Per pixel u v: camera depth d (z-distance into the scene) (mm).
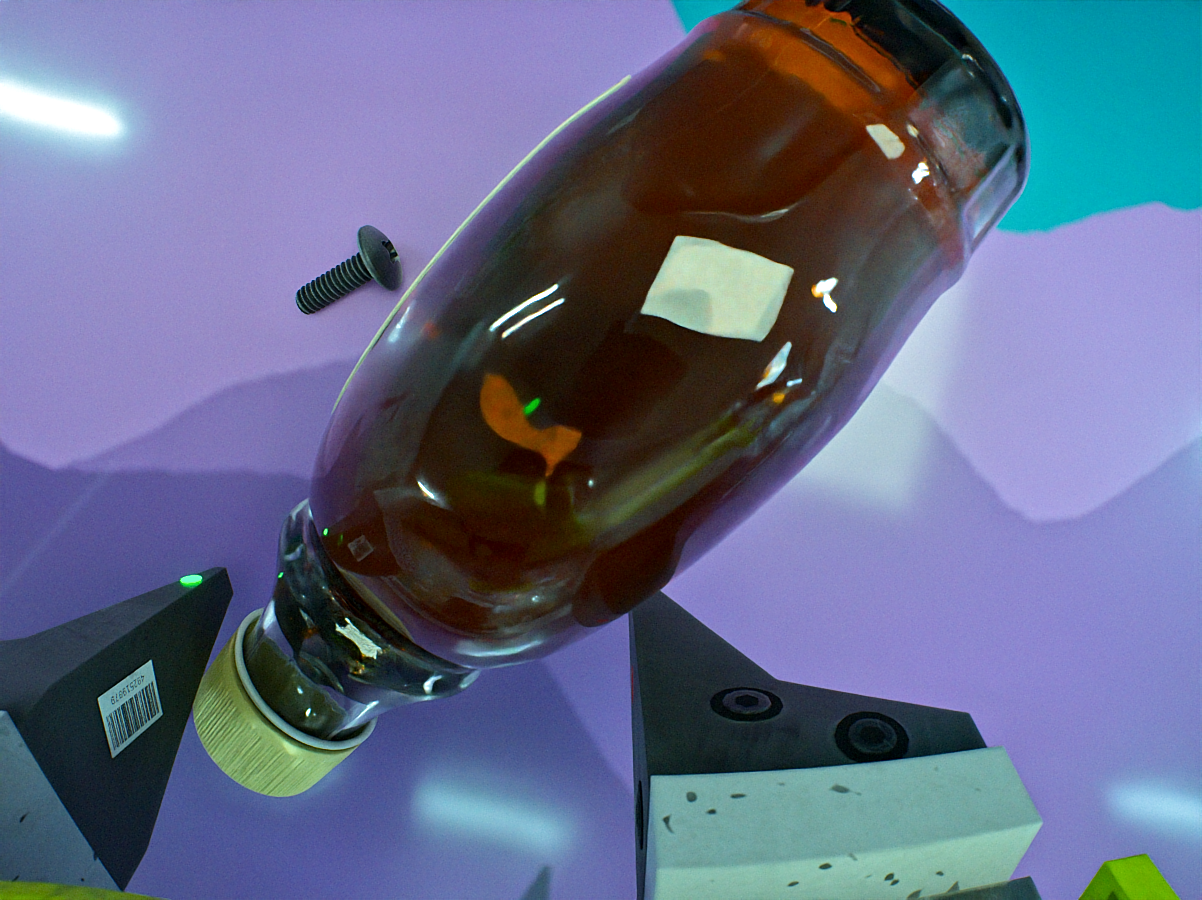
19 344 135
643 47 139
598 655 154
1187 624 167
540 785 156
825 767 67
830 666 158
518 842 158
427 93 137
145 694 95
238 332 140
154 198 134
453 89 137
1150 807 175
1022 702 164
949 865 59
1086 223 151
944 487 155
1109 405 157
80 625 93
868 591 157
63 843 72
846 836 59
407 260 141
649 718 78
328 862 155
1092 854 175
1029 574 160
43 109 129
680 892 58
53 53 127
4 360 135
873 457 153
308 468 144
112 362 138
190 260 137
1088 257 152
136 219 134
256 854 154
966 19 143
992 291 151
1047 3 143
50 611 143
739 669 91
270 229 138
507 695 153
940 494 155
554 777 156
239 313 139
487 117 139
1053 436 156
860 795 63
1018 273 151
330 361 142
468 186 140
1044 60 145
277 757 109
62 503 140
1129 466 159
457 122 138
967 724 74
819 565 155
